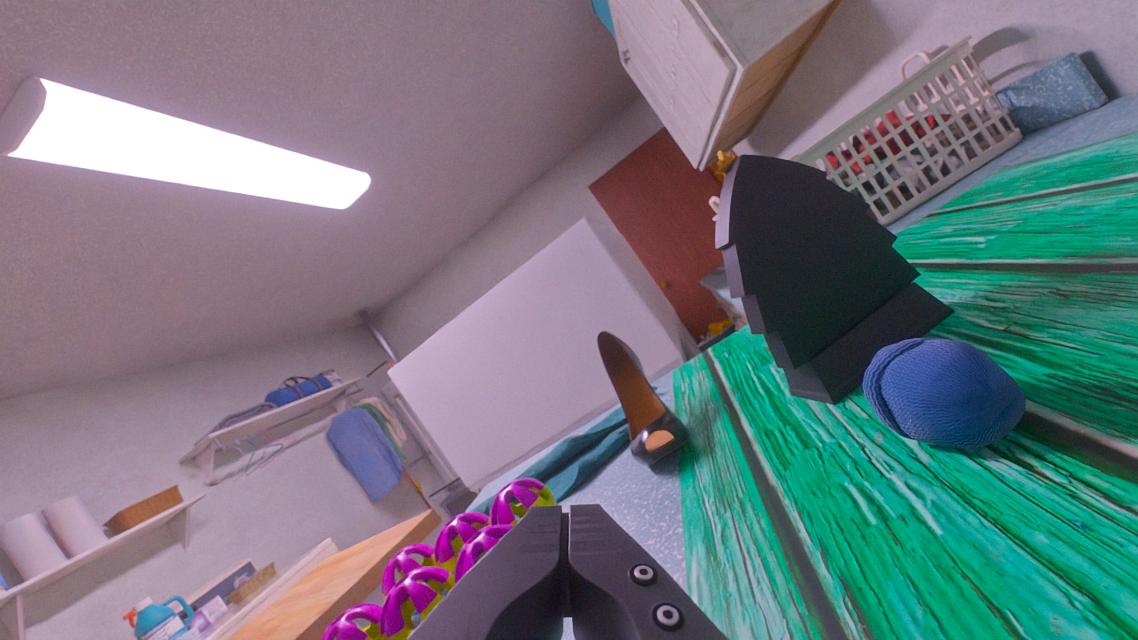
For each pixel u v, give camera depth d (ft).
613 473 1.823
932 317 1.258
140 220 5.304
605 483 1.779
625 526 1.354
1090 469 0.634
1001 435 0.753
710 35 3.400
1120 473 0.604
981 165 2.511
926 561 0.664
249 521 8.466
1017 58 2.441
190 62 4.073
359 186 7.087
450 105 7.079
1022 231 1.451
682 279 11.648
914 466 0.844
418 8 5.087
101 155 4.079
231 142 4.912
